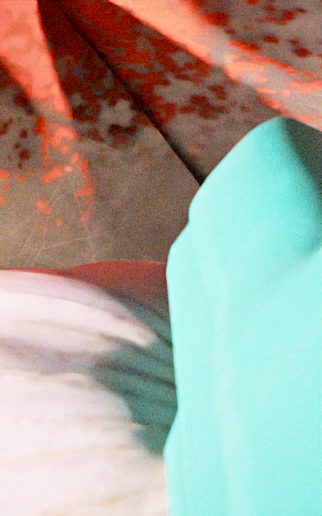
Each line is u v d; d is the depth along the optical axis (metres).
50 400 0.060
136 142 0.165
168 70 0.166
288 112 0.170
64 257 0.141
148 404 0.062
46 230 0.138
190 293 0.053
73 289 0.070
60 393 0.060
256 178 0.054
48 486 0.058
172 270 0.058
